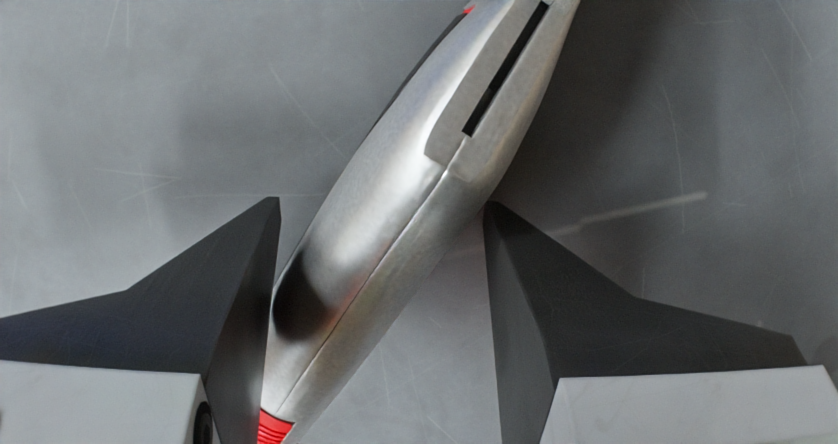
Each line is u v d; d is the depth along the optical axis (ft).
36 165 0.447
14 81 0.425
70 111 0.436
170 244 0.474
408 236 0.344
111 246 0.472
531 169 0.471
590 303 0.306
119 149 0.448
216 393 0.260
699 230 0.494
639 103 0.459
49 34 0.416
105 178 0.454
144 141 0.447
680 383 0.247
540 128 0.462
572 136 0.465
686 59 0.450
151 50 0.427
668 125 0.466
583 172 0.474
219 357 0.267
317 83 0.443
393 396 0.527
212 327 0.271
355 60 0.439
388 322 0.389
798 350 0.274
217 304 0.290
